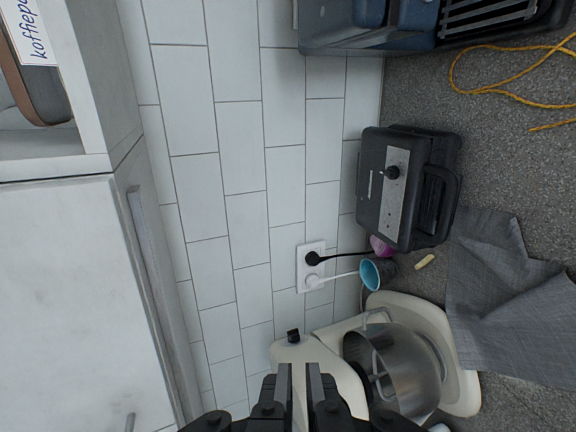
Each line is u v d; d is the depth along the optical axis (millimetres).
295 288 811
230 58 543
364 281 757
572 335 400
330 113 658
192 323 728
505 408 512
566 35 359
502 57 426
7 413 294
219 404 870
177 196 601
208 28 512
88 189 247
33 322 271
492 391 530
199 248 661
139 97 512
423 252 637
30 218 240
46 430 317
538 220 414
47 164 247
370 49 453
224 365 820
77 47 227
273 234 720
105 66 306
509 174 441
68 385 307
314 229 760
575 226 377
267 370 893
